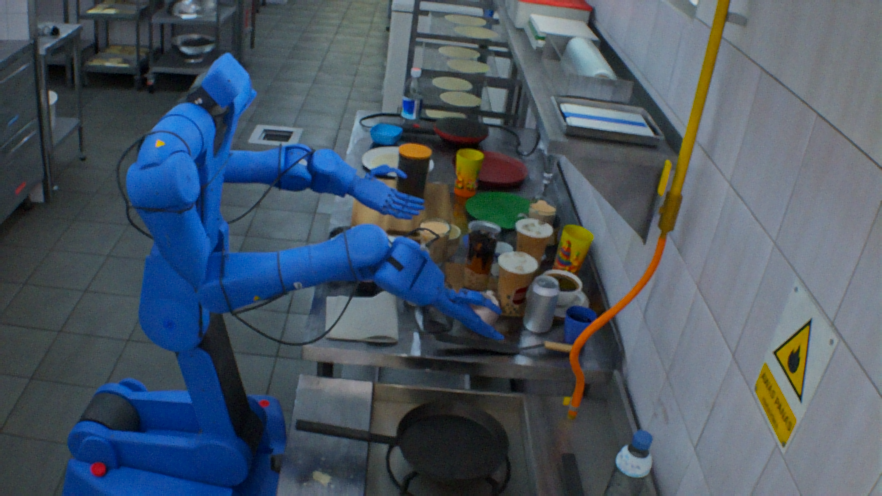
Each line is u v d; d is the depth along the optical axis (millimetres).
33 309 2931
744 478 1063
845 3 891
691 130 1296
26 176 3382
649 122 1569
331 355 1638
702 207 1335
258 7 7449
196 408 1788
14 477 2181
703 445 1224
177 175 1257
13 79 3102
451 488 1470
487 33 2937
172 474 1866
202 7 5025
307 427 1389
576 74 1592
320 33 7011
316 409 1547
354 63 6289
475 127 2710
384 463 1505
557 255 1980
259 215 3862
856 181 853
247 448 1847
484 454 1496
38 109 3429
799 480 911
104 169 4095
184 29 5560
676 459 1330
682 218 1428
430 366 1662
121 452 1842
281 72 5876
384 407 1648
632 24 1842
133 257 3374
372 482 1457
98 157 4215
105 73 5481
